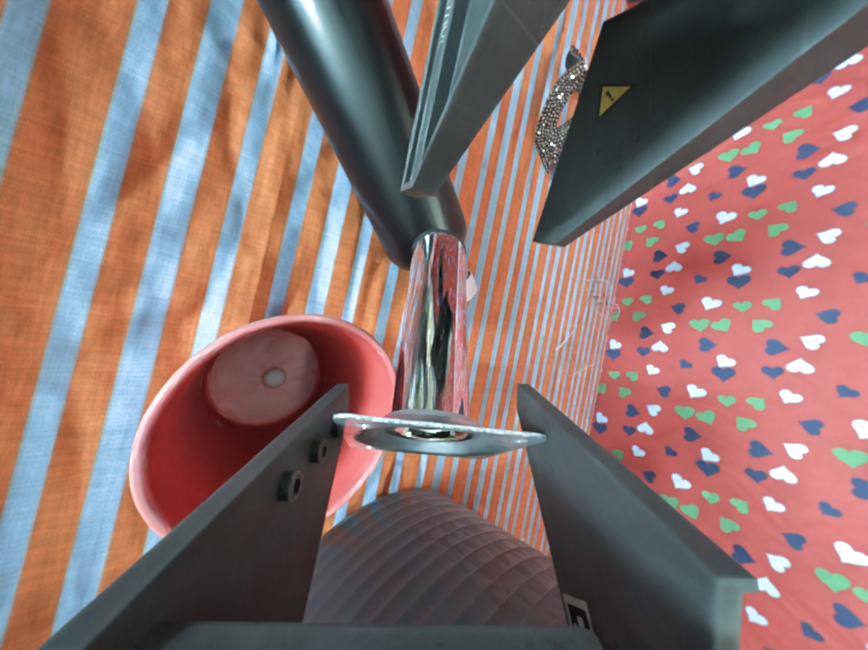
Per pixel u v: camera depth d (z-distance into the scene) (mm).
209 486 127
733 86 64
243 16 169
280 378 194
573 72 328
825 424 396
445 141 55
